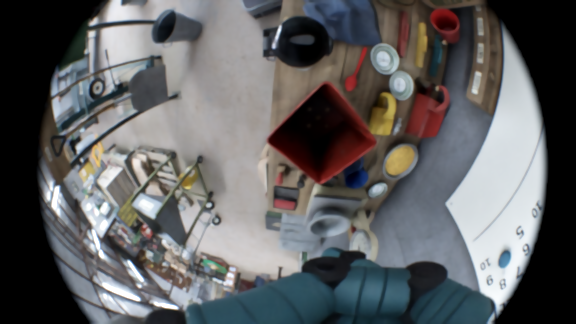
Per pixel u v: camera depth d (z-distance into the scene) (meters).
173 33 0.546
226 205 2.302
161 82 0.845
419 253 0.349
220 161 1.743
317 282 0.053
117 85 0.593
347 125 0.421
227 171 1.833
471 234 0.155
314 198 0.529
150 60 0.796
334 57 0.334
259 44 0.957
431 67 0.269
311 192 0.653
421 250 0.345
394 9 0.191
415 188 0.468
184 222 3.113
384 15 0.217
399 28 0.228
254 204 2.194
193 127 1.471
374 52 0.294
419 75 0.306
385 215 0.645
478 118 0.168
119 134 1.561
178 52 0.926
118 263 2.829
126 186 1.551
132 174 1.630
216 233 3.125
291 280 0.056
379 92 0.375
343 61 0.337
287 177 0.610
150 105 0.810
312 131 0.478
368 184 0.601
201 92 1.223
